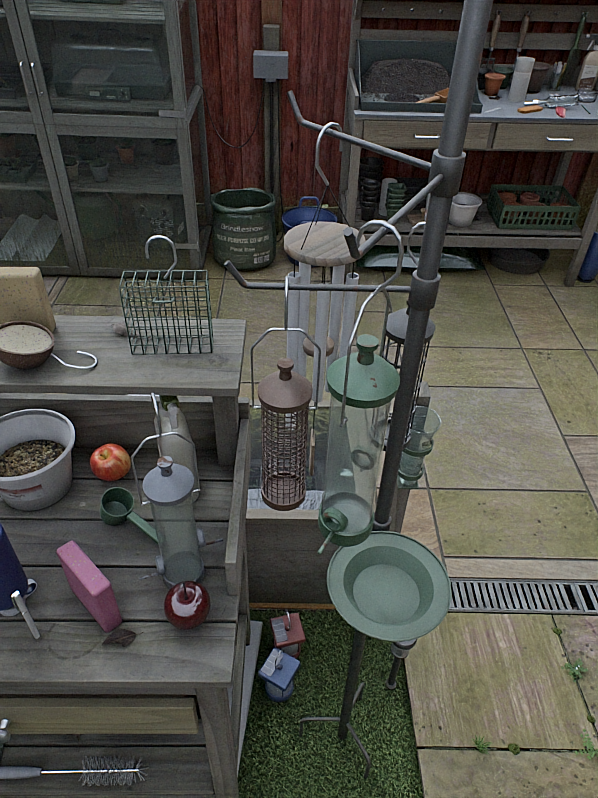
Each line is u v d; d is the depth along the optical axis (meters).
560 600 1.951
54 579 1.081
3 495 1.148
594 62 3.067
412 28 3.154
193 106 2.999
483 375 2.803
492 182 3.681
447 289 3.370
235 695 1.526
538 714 1.664
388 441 0.900
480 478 2.329
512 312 3.212
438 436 2.495
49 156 2.912
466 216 3.221
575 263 3.327
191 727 1.072
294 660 1.653
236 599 1.060
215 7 3.095
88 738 1.427
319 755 1.610
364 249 0.504
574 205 3.248
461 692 1.704
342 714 1.531
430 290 0.716
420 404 1.231
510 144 2.896
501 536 2.129
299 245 0.799
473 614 1.903
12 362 0.954
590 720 1.653
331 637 1.850
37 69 2.670
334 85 3.329
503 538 2.123
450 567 2.031
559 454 2.438
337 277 0.882
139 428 1.281
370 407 0.619
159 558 1.041
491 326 3.106
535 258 3.648
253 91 3.346
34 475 1.093
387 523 1.017
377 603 0.952
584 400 2.689
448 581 0.948
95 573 0.957
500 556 2.068
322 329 0.850
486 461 2.398
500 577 2.008
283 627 1.721
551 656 1.799
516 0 3.079
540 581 2.001
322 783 1.557
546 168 3.628
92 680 0.952
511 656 1.796
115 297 3.220
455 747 1.594
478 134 2.866
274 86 3.246
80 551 0.987
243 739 1.634
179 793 1.357
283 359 0.811
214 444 1.313
